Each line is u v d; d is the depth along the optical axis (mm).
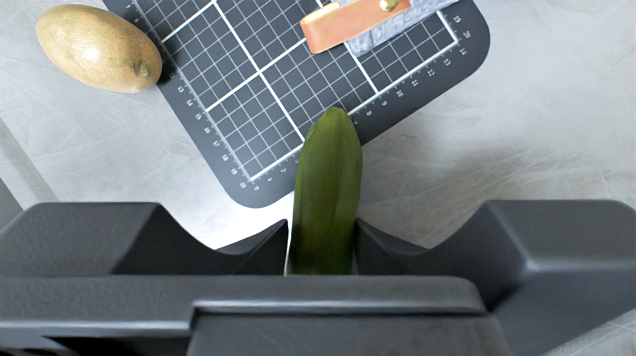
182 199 173
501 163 153
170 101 167
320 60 156
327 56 155
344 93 156
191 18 162
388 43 151
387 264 82
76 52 122
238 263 71
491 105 151
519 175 152
